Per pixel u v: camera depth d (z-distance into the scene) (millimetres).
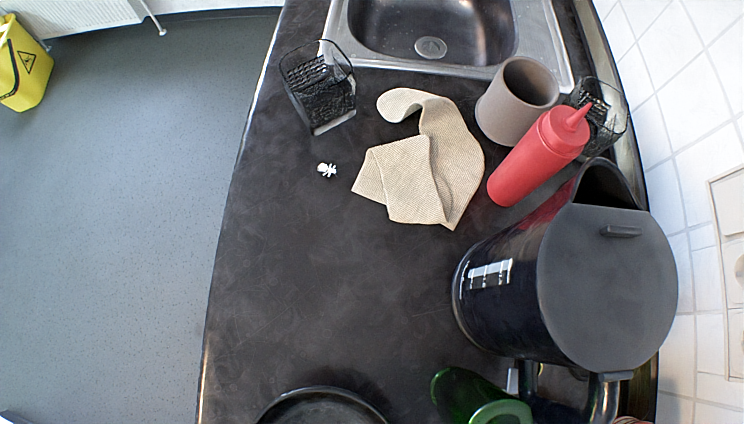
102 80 1541
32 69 1417
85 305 1171
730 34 236
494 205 428
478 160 444
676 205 332
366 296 393
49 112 1488
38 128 1456
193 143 1404
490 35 663
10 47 1206
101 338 1131
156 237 1271
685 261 308
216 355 368
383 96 474
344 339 377
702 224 288
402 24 720
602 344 181
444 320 384
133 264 1234
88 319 1153
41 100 1520
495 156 450
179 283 1216
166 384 1091
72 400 1036
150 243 1263
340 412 336
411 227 419
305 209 425
